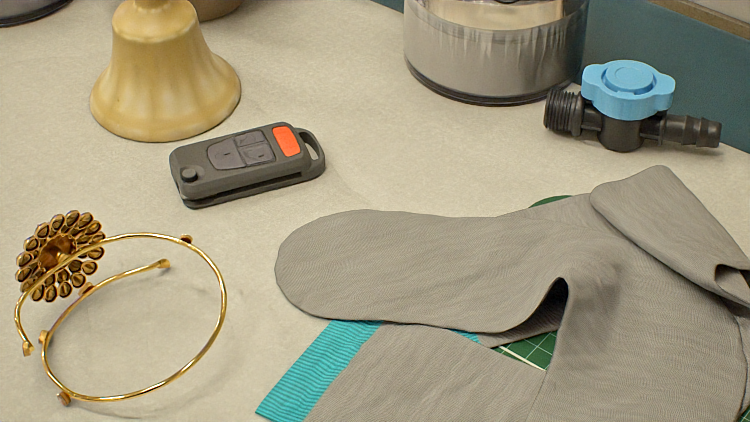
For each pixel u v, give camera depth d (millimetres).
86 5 801
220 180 657
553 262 593
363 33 774
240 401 571
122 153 696
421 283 612
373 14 789
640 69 674
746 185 669
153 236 601
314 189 672
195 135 705
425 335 587
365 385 568
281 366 585
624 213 625
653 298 597
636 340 581
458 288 608
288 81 740
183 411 567
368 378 571
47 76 748
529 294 595
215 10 778
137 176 682
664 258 600
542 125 707
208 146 676
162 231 651
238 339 597
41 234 579
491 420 552
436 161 686
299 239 640
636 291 601
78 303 609
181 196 665
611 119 677
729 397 555
